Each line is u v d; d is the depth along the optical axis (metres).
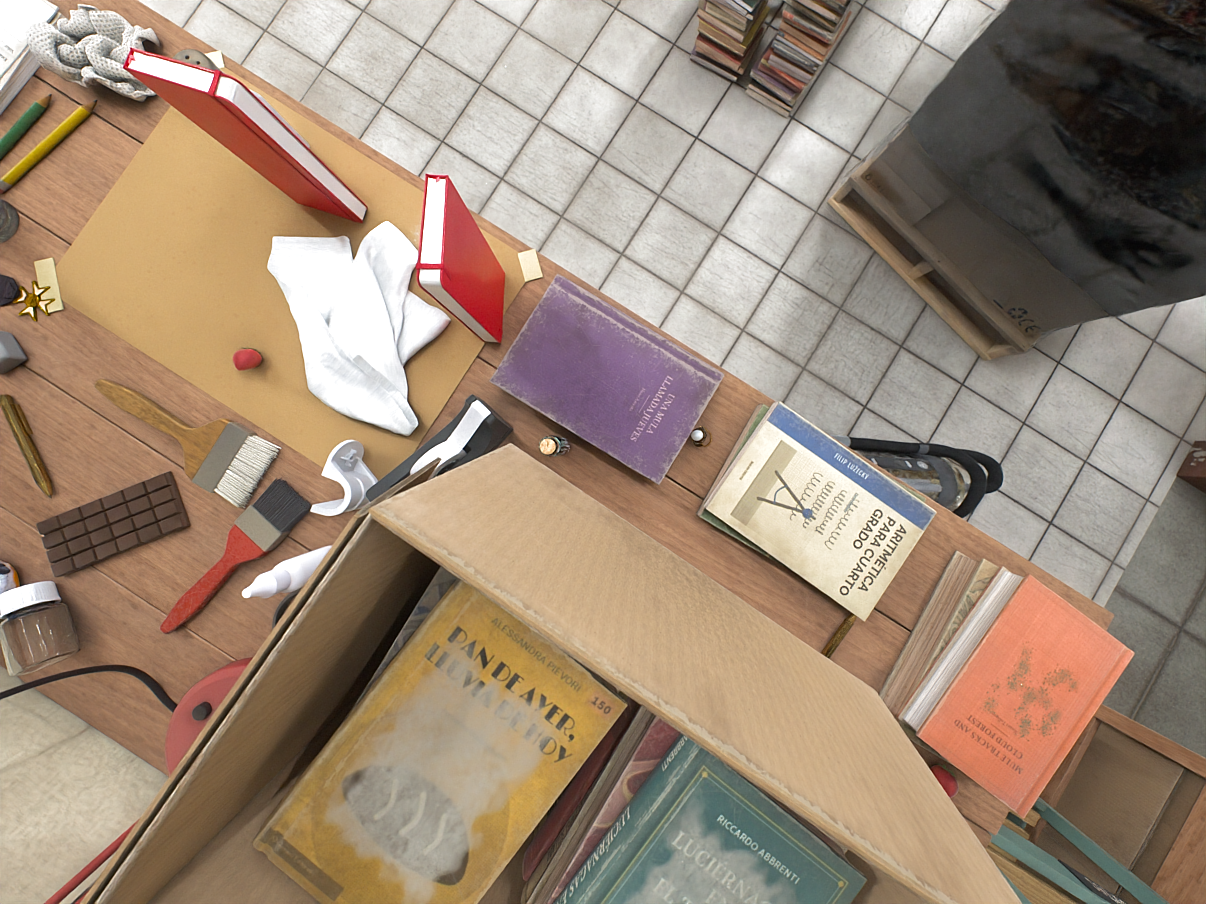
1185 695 1.201
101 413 0.381
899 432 1.225
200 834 0.184
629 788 0.210
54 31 0.367
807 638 0.379
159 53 0.397
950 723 0.323
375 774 0.192
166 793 0.139
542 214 1.241
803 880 0.191
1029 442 1.228
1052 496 1.222
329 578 0.142
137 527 0.370
